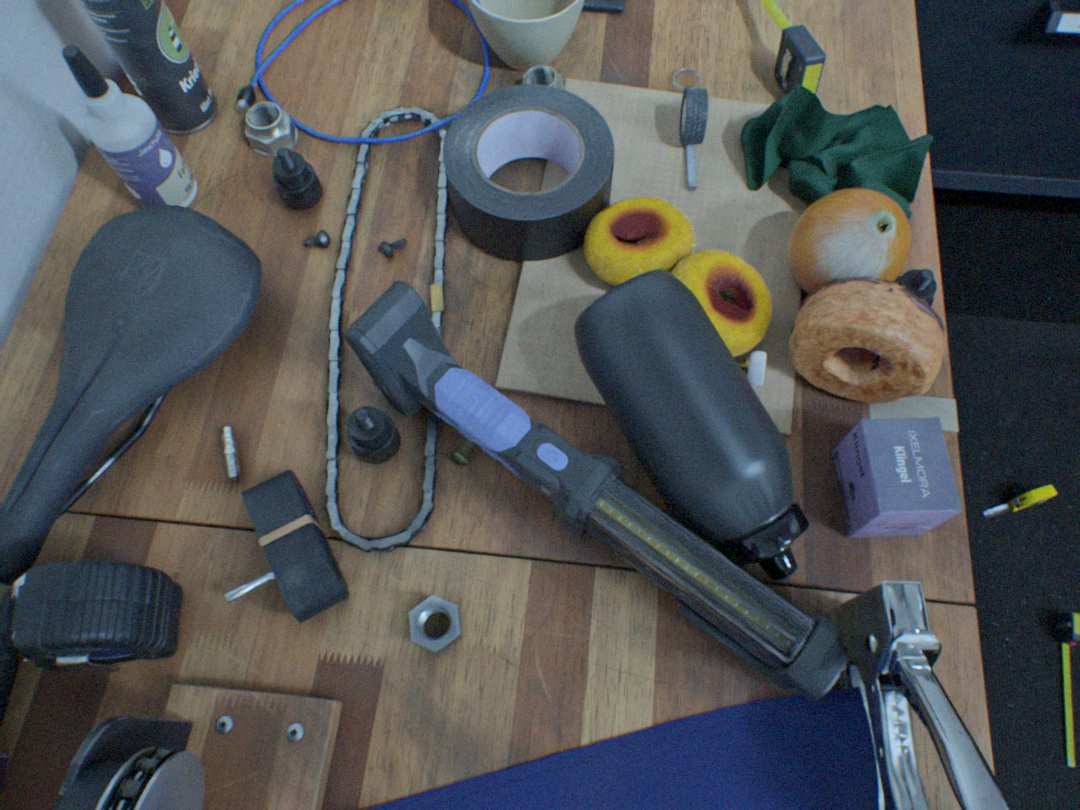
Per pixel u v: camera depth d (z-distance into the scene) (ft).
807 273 1.790
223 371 1.873
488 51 2.261
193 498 1.750
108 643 1.406
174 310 1.747
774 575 1.584
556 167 2.088
